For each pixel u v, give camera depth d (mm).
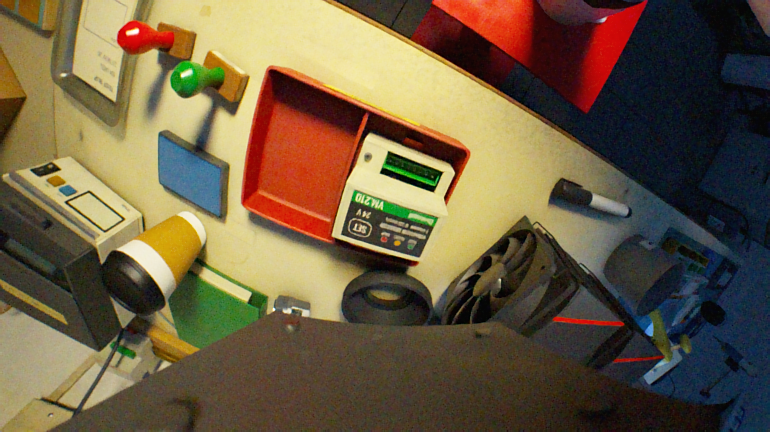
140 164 117
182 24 112
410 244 168
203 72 105
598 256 332
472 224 252
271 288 202
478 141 229
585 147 268
